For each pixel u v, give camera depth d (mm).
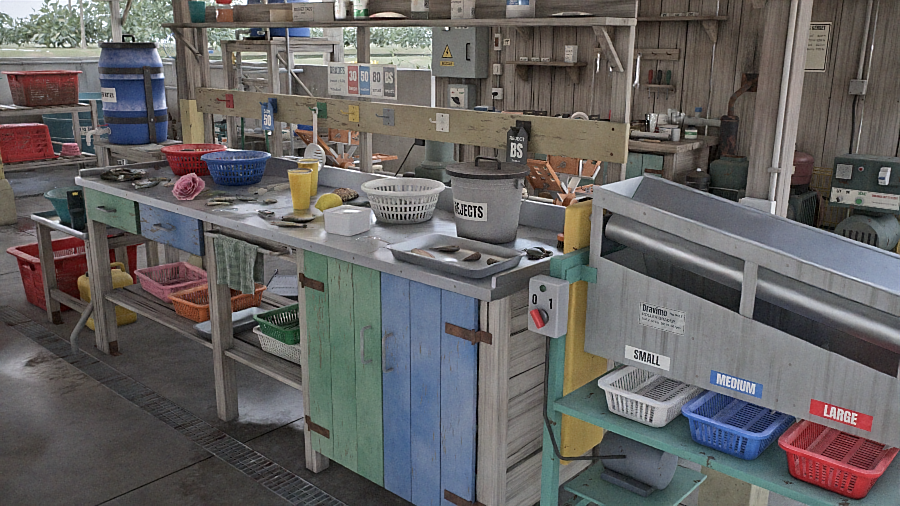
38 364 3632
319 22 2951
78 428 3043
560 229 2579
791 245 1853
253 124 8551
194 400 3280
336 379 2519
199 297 3635
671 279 2130
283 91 8085
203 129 4131
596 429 2304
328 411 2583
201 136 4130
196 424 3079
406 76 6874
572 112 5787
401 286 2226
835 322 1664
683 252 1869
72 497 2589
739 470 1714
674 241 1890
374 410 2418
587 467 2638
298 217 2772
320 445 2652
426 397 2245
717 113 5057
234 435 2994
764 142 2123
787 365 1698
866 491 1600
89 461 2808
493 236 2406
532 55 5930
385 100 7107
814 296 1689
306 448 2746
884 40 4354
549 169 3005
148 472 2739
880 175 3904
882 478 1686
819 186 4725
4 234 5990
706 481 2402
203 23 3468
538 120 2549
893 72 4354
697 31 5043
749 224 1924
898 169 3900
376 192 2623
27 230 6116
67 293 4358
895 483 1668
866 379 1595
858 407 1616
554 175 3038
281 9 3333
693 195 2032
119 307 4090
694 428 1811
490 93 6261
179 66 4034
